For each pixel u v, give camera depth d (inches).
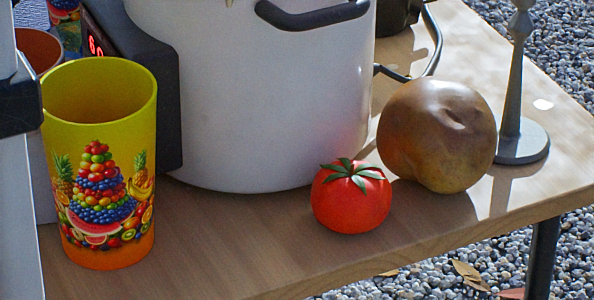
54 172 37.95
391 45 49.09
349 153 42.56
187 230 40.94
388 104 42.20
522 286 82.38
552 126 45.32
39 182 40.14
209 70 39.37
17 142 25.14
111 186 37.66
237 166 41.01
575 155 44.08
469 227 41.33
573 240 85.15
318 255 40.13
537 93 46.84
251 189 41.46
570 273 83.32
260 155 40.82
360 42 40.81
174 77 39.77
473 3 107.18
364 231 40.36
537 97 46.65
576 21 105.43
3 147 25.01
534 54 101.61
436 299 80.86
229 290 38.89
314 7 38.68
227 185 41.43
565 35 104.90
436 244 41.02
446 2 51.52
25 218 26.04
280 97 39.85
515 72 42.99
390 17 48.86
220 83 39.52
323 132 41.19
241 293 38.80
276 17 37.17
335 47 39.87
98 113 39.69
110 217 38.30
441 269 82.94
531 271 48.01
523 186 42.78
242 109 39.93
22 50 44.11
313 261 39.92
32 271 26.75
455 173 40.90
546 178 43.11
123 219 38.51
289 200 42.12
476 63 48.25
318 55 39.61
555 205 42.53
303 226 41.15
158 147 40.78
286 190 42.50
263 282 39.18
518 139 44.24
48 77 38.17
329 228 40.48
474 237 41.61
